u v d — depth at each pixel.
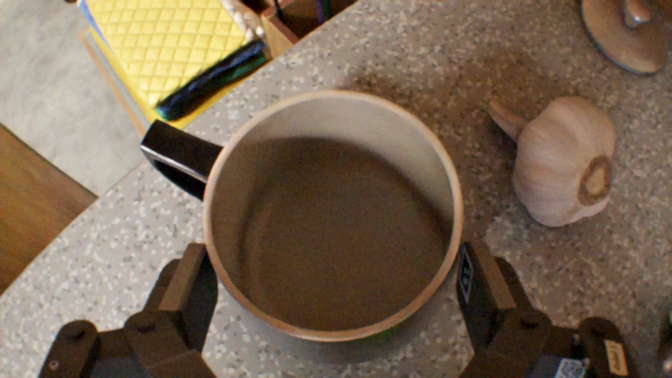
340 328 0.208
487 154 0.240
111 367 0.112
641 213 0.226
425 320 0.166
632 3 0.236
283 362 0.216
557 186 0.187
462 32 0.262
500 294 0.130
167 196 0.242
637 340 0.207
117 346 0.116
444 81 0.253
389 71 0.256
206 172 0.159
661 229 0.223
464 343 0.214
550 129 0.189
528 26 0.262
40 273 0.233
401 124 0.163
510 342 0.111
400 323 0.138
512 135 0.231
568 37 0.259
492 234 0.228
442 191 0.176
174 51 1.017
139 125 1.169
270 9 0.696
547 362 0.114
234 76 1.062
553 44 0.258
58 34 1.414
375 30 0.265
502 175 0.237
